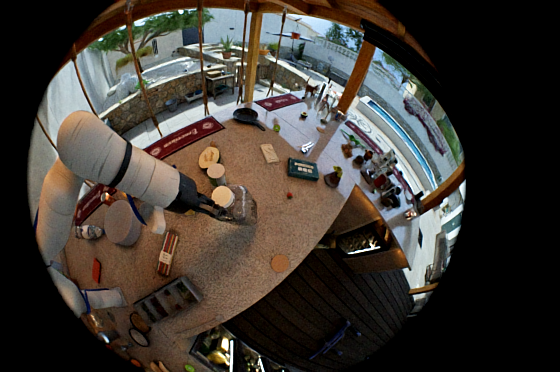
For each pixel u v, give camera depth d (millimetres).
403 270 917
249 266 507
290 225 616
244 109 1063
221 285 451
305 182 752
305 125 1066
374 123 3688
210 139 880
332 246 1064
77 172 64
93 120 69
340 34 4139
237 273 487
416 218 613
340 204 688
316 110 1269
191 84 2659
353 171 840
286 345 661
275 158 811
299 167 761
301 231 601
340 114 1129
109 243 441
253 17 1083
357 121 3336
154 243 508
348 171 834
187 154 801
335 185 747
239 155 821
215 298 415
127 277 376
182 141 854
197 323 329
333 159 879
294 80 3201
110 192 599
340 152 933
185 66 2969
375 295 857
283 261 519
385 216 644
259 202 671
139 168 142
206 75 2699
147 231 532
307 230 604
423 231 1262
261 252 543
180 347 223
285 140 928
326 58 5862
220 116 1032
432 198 448
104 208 539
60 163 53
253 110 1049
